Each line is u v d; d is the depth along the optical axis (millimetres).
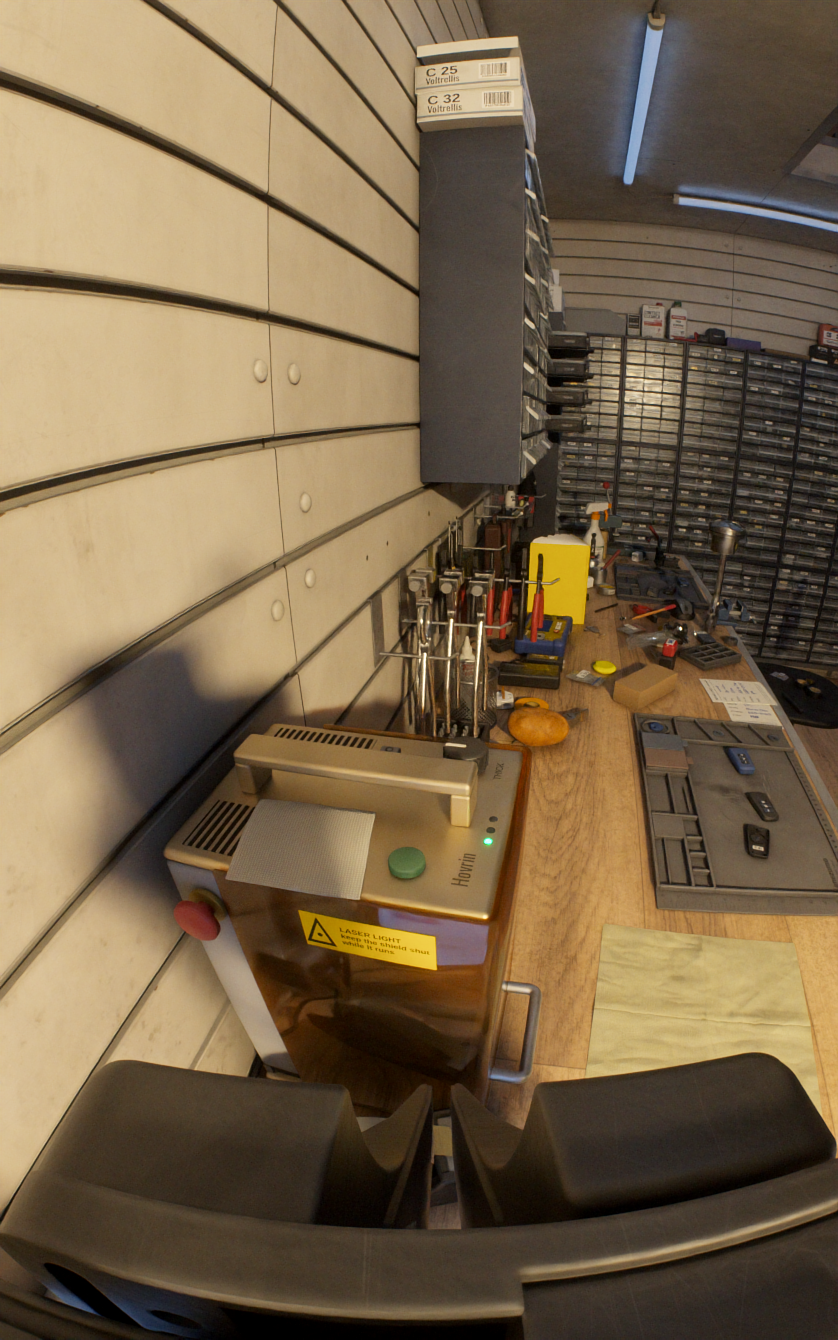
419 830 322
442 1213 337
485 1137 75
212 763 380
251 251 315
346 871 290
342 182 409
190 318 278
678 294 2321
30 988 212
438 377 742
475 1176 63
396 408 674
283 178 321
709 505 2678
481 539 1441
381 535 684
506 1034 492
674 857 703
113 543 261
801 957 544
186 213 242
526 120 548
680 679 1178
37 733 224
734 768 878
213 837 310
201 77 200
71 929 245
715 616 1439
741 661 1269
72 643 243
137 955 299
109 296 214
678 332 2342
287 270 366
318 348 446
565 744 954
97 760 267
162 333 259
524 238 625
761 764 886
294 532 464
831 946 551
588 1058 464
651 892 654
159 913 322
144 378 256
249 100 249
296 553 495
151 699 309
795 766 877
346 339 520
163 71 173
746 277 2191
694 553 2811
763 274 2160
